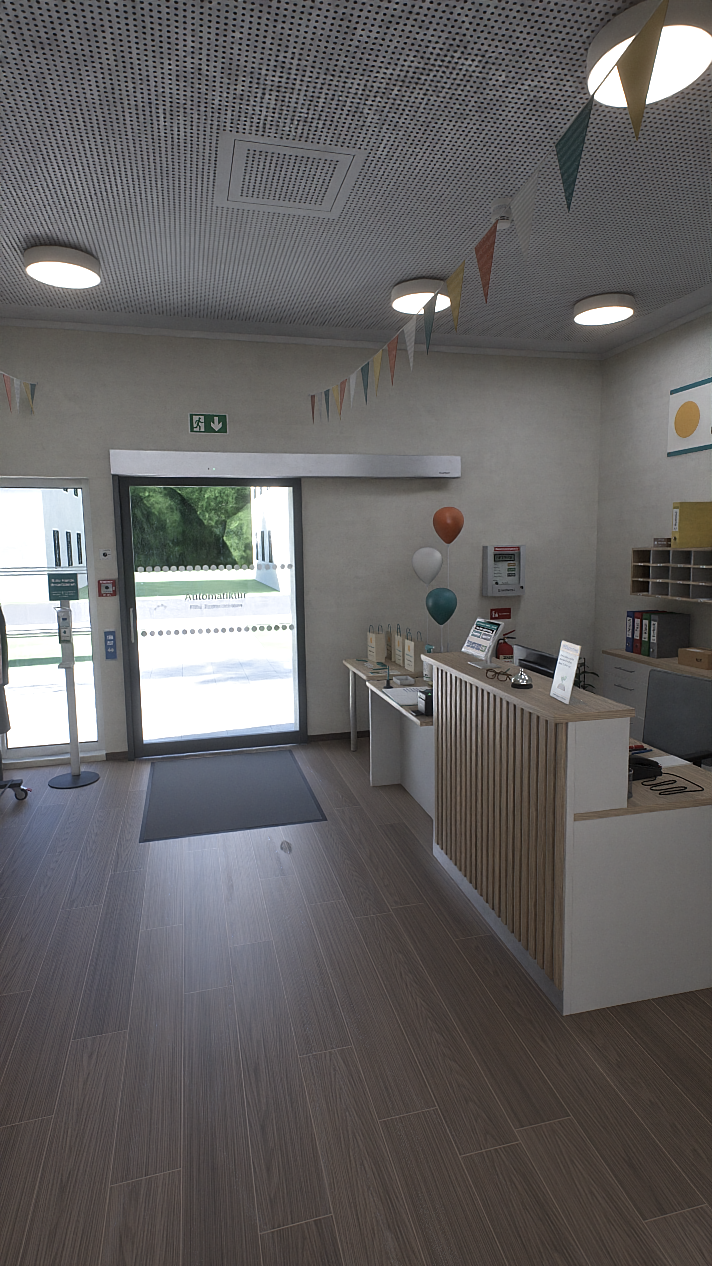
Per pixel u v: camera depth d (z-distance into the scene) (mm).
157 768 5150
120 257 3872
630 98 1558
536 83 2471
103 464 5145
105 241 3671
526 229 2036
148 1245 1679
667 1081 2146
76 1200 1795
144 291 4385
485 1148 1918
